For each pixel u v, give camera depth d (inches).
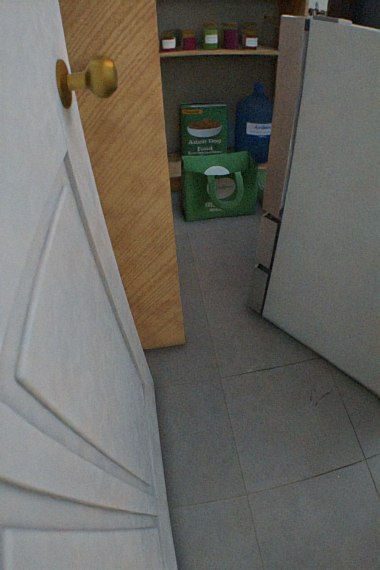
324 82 22.31
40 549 5.26
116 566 9.58
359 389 39.38
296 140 27.67
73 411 10.11
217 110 66.31
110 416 15.17
